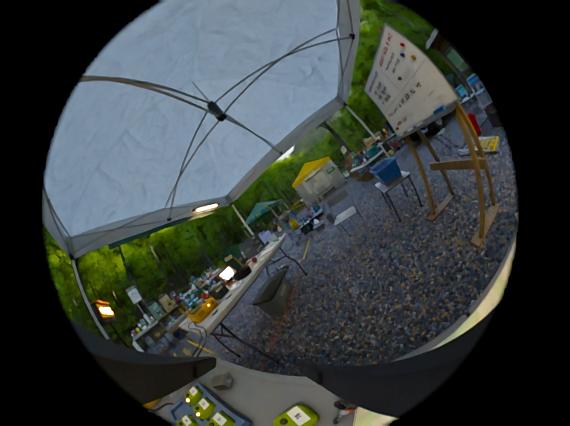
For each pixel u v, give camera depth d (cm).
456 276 27.2
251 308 201.0
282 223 423.5
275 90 147.4
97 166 41.3
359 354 43.7
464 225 38.6
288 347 83.7
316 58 91.0
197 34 32.8
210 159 200.7
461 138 68.4
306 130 214.0
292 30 49.8
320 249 258.9
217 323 62.0
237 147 204.5
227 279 130.1
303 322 108.6
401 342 30.7
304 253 294.3
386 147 602.7
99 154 37.8
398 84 46.1
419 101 39.3
